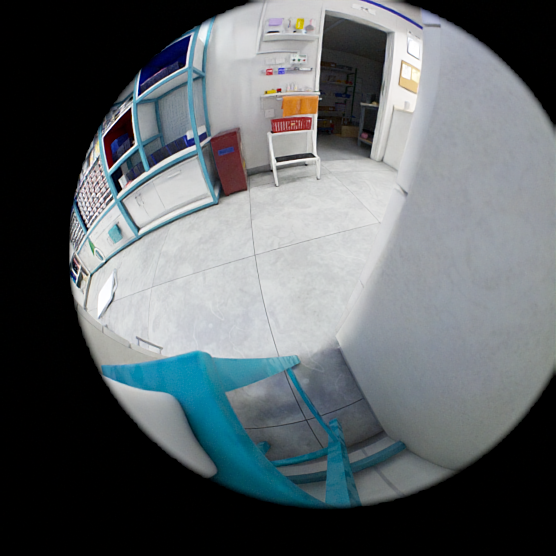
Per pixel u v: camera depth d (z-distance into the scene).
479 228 0.060
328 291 0.704
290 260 0.799
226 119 0.909
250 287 0.685
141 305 0.475
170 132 0.665
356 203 1.162
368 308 0.221
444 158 0.067
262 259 0.791
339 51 1.825
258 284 0.699
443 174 0.072
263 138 1.218
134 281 0.551
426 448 0.077
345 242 0.899
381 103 1.333
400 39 0.468
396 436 0.193
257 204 1.101
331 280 0.741
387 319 0.177
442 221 0.084
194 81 0.432
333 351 0.536
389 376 0.197
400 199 0.117
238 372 0.112
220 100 0.737
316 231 0.942
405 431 0.153
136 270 0.609
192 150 0.687
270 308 0.631
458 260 0.078
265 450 0.192
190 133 0.649
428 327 0.112
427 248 0.102
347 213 1.073
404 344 0.150
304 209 1.076
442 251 0.090
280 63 0.667
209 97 0.656
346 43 1.360
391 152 1.730
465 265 0.074
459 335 0.080
